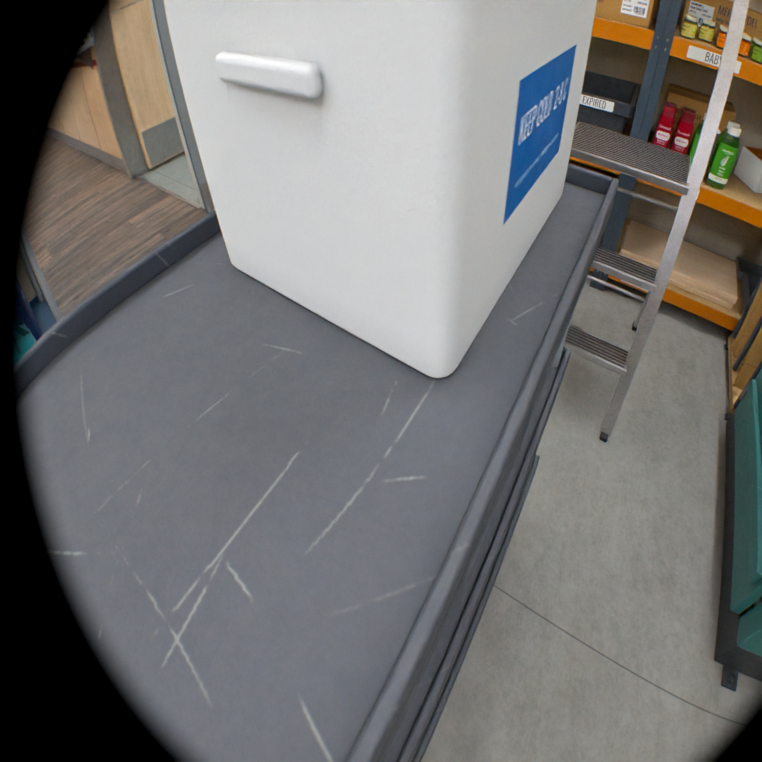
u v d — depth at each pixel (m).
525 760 0.818
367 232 0.318
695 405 1.511
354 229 0.324
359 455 0.321
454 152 0.250
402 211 0.287
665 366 1.644
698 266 1.809
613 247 1.820
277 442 0.325
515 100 0.307
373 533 0.281
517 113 0.319
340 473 0.310
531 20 0.286
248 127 0.330
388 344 0.381
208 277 0.466
